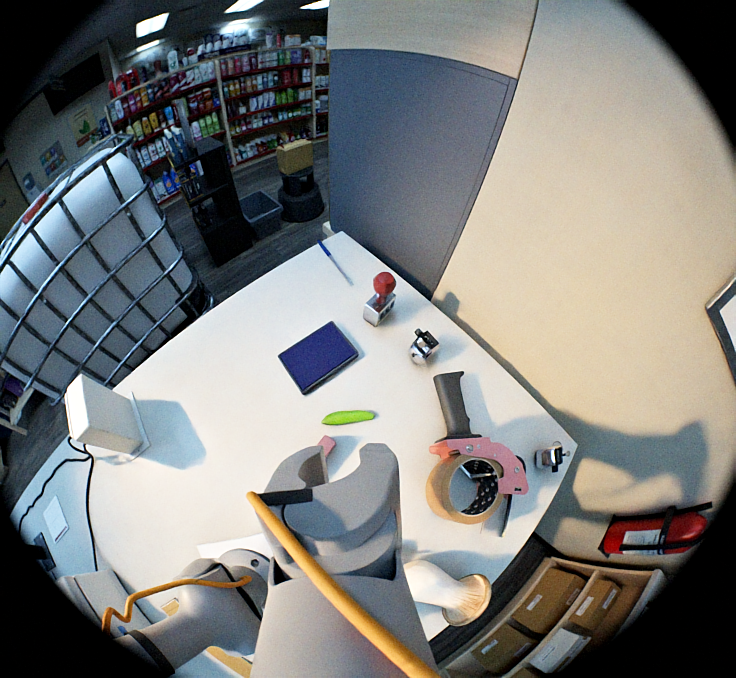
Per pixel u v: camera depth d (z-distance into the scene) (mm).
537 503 263
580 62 88
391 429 336
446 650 395
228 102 1801
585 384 307
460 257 409
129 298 814
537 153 208
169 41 2001
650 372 187
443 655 369
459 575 207
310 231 1919
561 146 178
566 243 243
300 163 1664
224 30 2712
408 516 266
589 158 158
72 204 391
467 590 159
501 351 448
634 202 138
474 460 270
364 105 348
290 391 355
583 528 429
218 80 1492
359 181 492
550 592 421
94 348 683
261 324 412
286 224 1957
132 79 868
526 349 392
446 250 431
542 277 301
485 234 343
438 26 164
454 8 129
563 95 134
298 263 493
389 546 76
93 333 680
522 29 105
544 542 724
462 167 307
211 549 197
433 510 252
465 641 422
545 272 292
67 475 167
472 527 253
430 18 159
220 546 204
